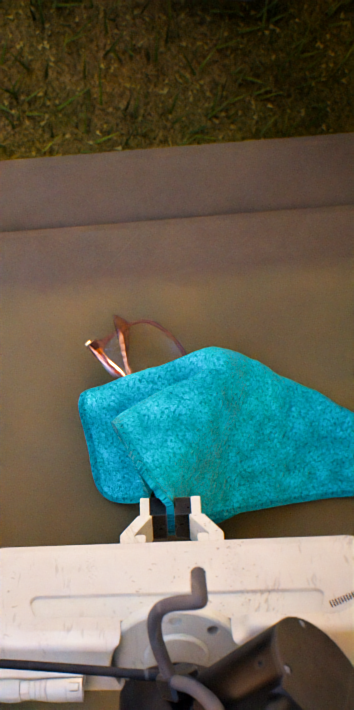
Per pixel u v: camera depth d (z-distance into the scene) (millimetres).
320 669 439
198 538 578
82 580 554
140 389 657
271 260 689
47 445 692
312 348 690
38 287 690
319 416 678
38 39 1284
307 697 419
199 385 634
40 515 693
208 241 689
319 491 685
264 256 689
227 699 436
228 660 449
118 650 531
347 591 520
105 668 488
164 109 1285
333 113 1284
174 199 701
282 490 678
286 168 700
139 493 679
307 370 690
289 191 701
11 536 693
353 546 545
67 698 518
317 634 455
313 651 444
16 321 691
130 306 690
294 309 690
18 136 1286
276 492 676
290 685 416
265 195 701
